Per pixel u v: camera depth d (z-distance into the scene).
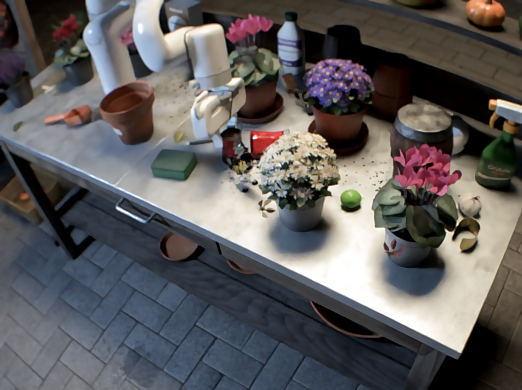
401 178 0.711
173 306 1.826
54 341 1.727
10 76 1.068
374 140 1.079
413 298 0.878
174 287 1.867
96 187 1.133
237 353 1.745
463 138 1.027
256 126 1.093
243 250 0.928
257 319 1.521
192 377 1.692
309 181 0.811
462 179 1.031
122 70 1.013
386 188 0.830
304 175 0.784
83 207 1.733
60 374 1.661
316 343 1.490
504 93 1.030
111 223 1.693
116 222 1.695
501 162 0.949
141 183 0.997
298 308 1.545
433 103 1.168
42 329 1.750
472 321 0.860
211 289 1.566
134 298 1.837
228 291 1.565
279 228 0.942
